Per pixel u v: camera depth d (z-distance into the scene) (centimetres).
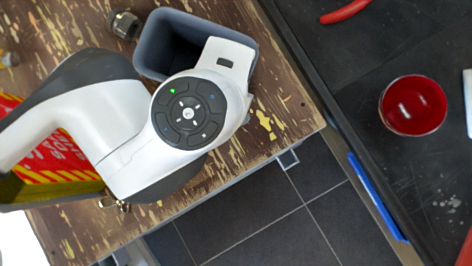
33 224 83.9
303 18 83.8
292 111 81.2
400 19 82.0
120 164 39.9
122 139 39.7
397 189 78.9
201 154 41.6
